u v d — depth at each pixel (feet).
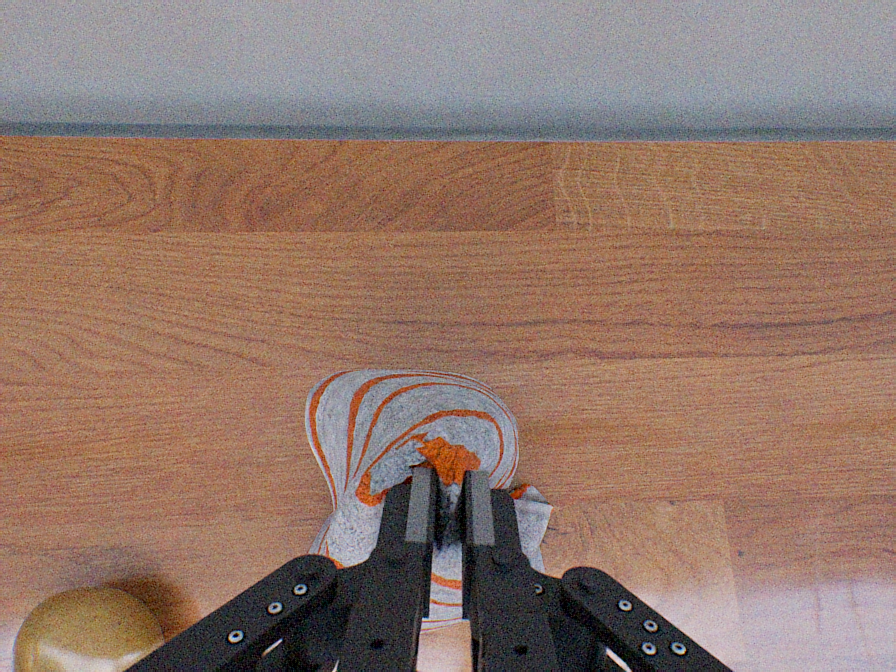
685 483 1.744
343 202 1.879
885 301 1.921
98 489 1.635
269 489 1.663
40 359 1.705
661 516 1.717
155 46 1.744
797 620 1.676
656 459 1.754
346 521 0.725
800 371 1.848
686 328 1.856
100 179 1.843
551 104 2.065
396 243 1.858
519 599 0.430
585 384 1.793
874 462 1.796
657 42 1.808
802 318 1.889
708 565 1.694
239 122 2.091
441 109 2.065
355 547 0.768
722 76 1.968
